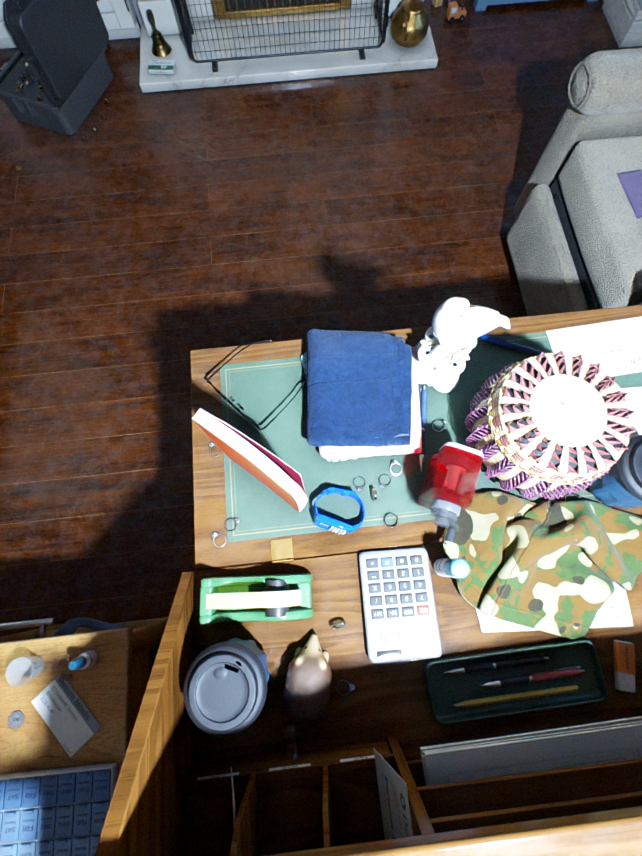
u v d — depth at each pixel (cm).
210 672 51.1
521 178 180.5
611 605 64.2
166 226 174.3
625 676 60.7
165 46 194.6
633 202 118.3
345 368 70.4
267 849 51.1
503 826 34.9
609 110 120.0
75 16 164.4
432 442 71.8
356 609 64.4
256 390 74.6
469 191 178.7
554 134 136.9
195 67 194.2
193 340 159.6
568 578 64.1
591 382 58.0
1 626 83.5
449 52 201.9
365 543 67.2
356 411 68.3
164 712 49.6
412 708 60.7
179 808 50.9
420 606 62.8
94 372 156.0
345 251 170.5
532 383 58.1
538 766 50.2
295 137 187.5
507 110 191.4
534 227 141.0
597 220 120.2
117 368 156.5
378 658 60.8
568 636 62.0
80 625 111.2
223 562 66.4
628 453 59.2
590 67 115.3
